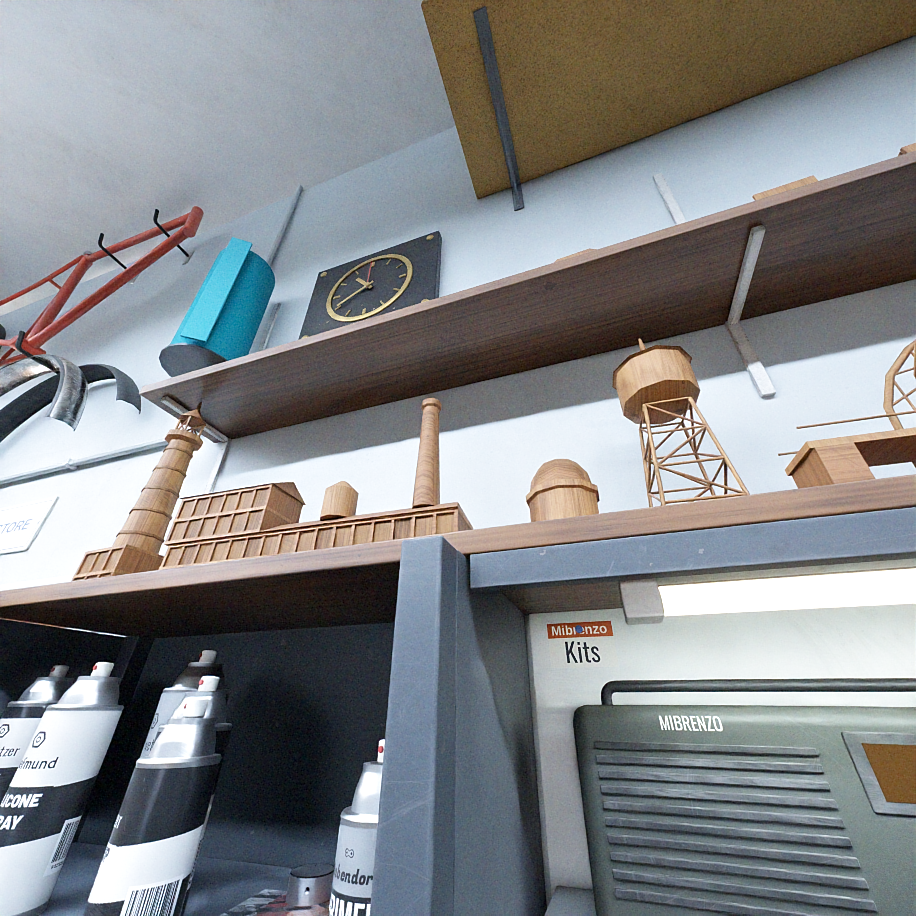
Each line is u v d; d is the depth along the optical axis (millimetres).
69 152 1385
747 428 518
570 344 637
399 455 688
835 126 738
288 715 509
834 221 479
